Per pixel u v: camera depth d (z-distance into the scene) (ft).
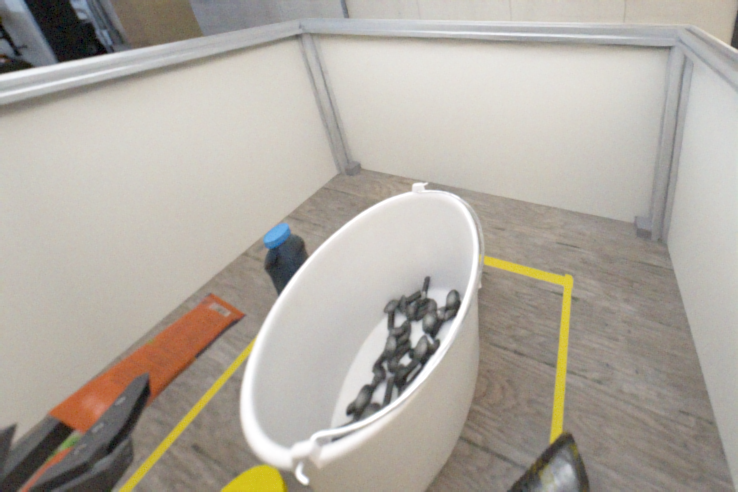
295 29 2.496
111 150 1.602
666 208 2.072
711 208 1.426
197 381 1.527
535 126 2.326
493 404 1.405
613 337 1.639
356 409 1.334
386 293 1.761
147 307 1.748
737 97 0.996
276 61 2.443
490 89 2.337
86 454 0.756
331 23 2.424
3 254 1.310
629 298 1.827
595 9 2.653
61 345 1.461
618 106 2.070
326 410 1.339
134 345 1.688
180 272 1.888
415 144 2.785
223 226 2.108
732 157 1.235
